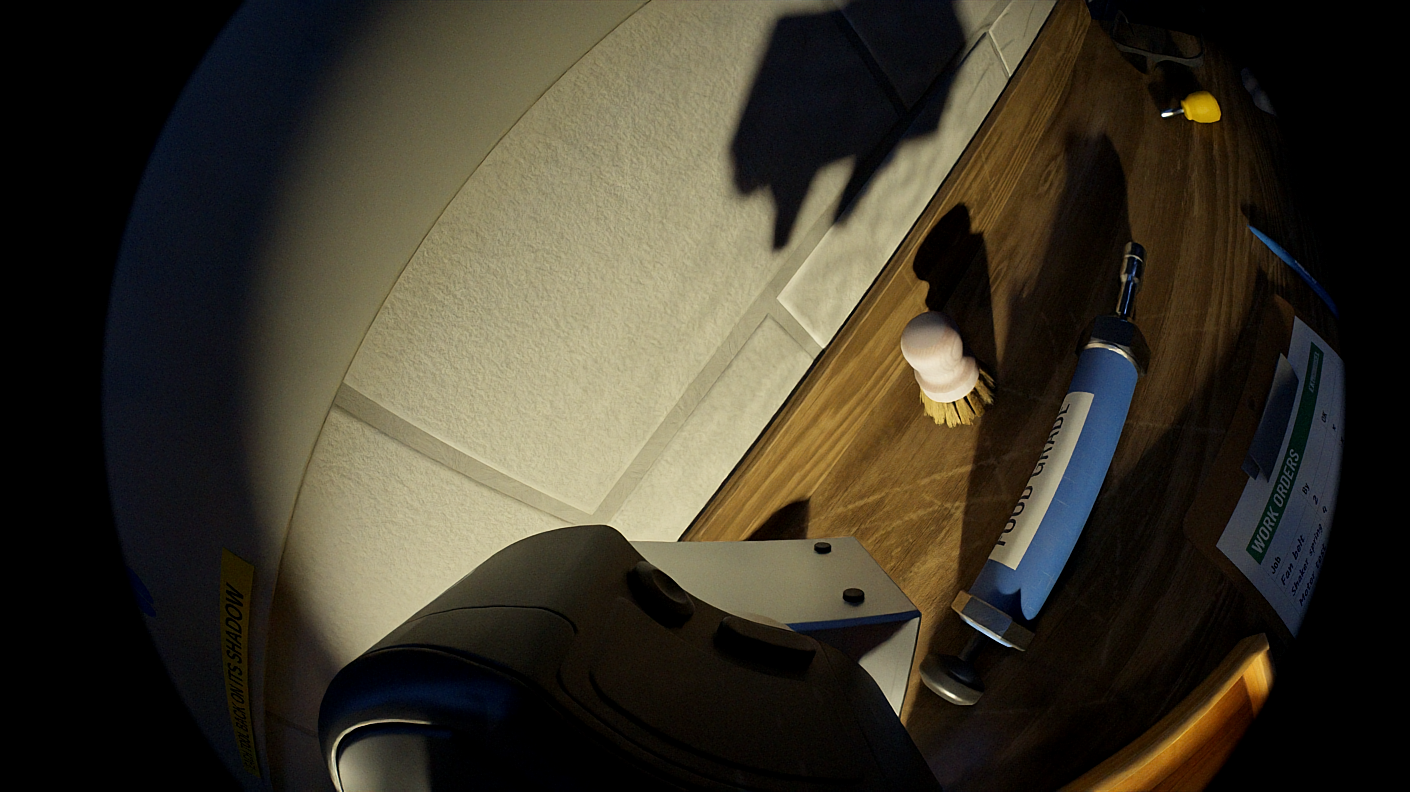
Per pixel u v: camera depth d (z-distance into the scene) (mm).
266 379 165
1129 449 230
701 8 218
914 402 375
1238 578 127
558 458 289
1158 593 173
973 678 208
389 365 215
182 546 136
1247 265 180
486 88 177
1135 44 322
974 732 210
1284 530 105
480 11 155
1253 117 155
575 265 250
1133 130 305
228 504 162
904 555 315
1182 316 227
